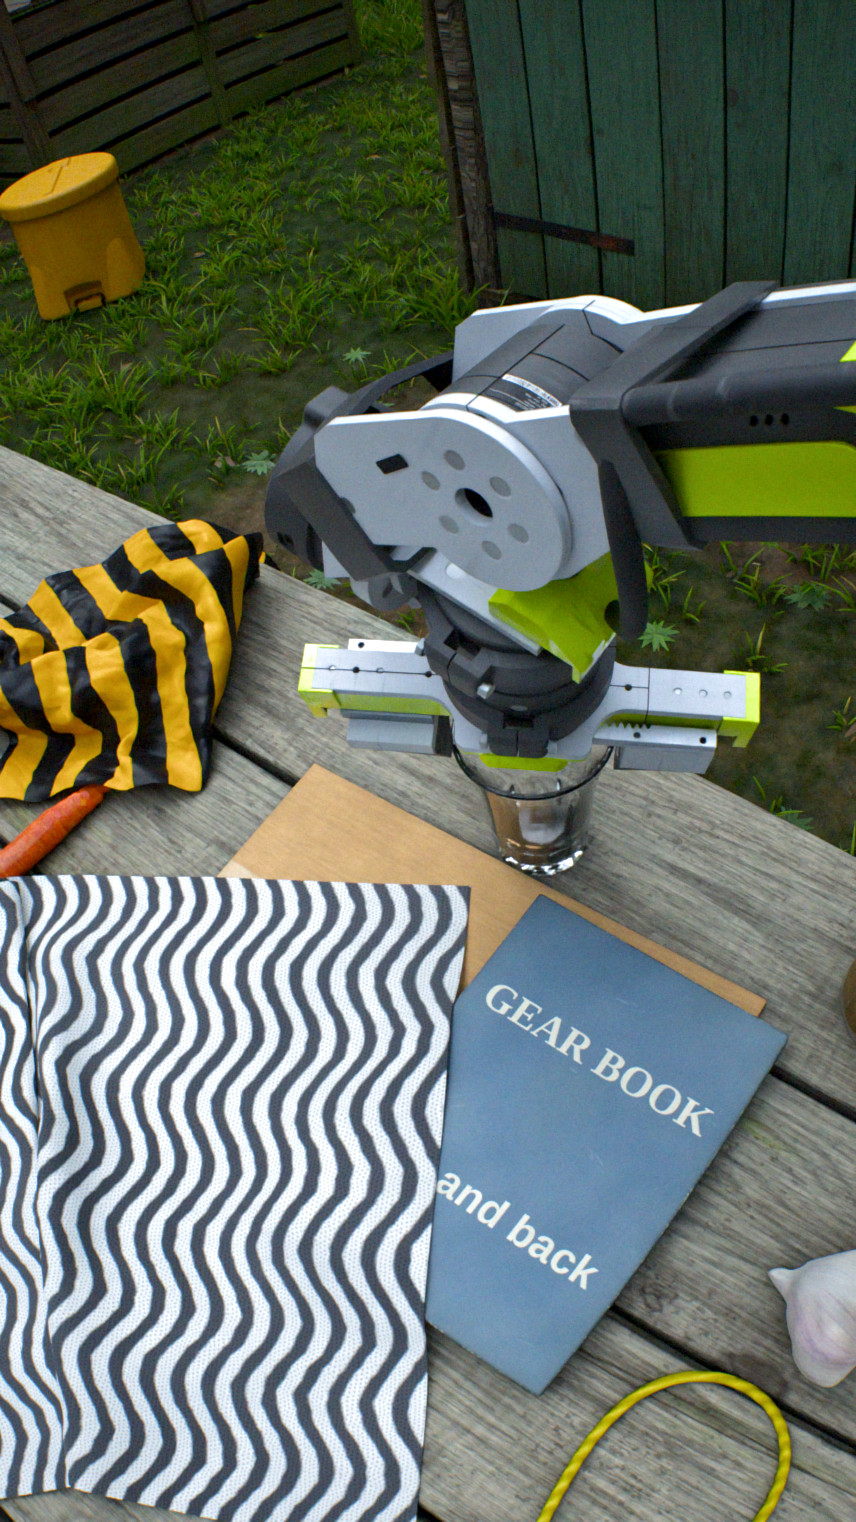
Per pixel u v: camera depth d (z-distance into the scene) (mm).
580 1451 374
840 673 1514
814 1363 349
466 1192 443
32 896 589
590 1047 475
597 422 192
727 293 222
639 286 1857
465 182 1943
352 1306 424
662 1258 427
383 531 290
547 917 519
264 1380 415
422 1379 405
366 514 289
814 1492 346
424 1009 504
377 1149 459
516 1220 432
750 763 1444
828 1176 435
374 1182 450
